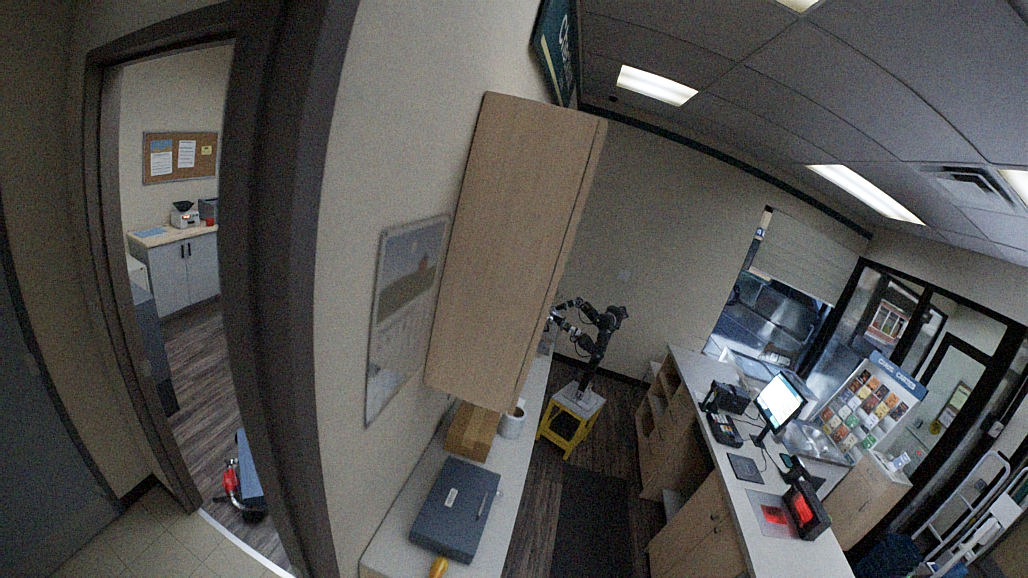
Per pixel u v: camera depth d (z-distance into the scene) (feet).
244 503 4.856
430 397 3.526
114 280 2.503
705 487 5.037
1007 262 3.044
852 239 8.649
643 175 10.105
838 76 2.888
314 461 1.412
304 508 1.498
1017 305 2.722
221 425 6.134
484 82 2.020
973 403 3.543
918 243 6.143
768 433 5.987
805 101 4.099
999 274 3.275
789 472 4.607
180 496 3.915
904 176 4.028
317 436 1.395
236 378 1.242
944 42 1.147
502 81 2.342
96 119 1.757
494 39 1.869
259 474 1.513
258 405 1.188
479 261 2.510
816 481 6.777
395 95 1.203
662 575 4.923
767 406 5.440
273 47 0.702
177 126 7.441
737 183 9.365
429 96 1.456
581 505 7.064
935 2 0.903
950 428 4.018
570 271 11.768
